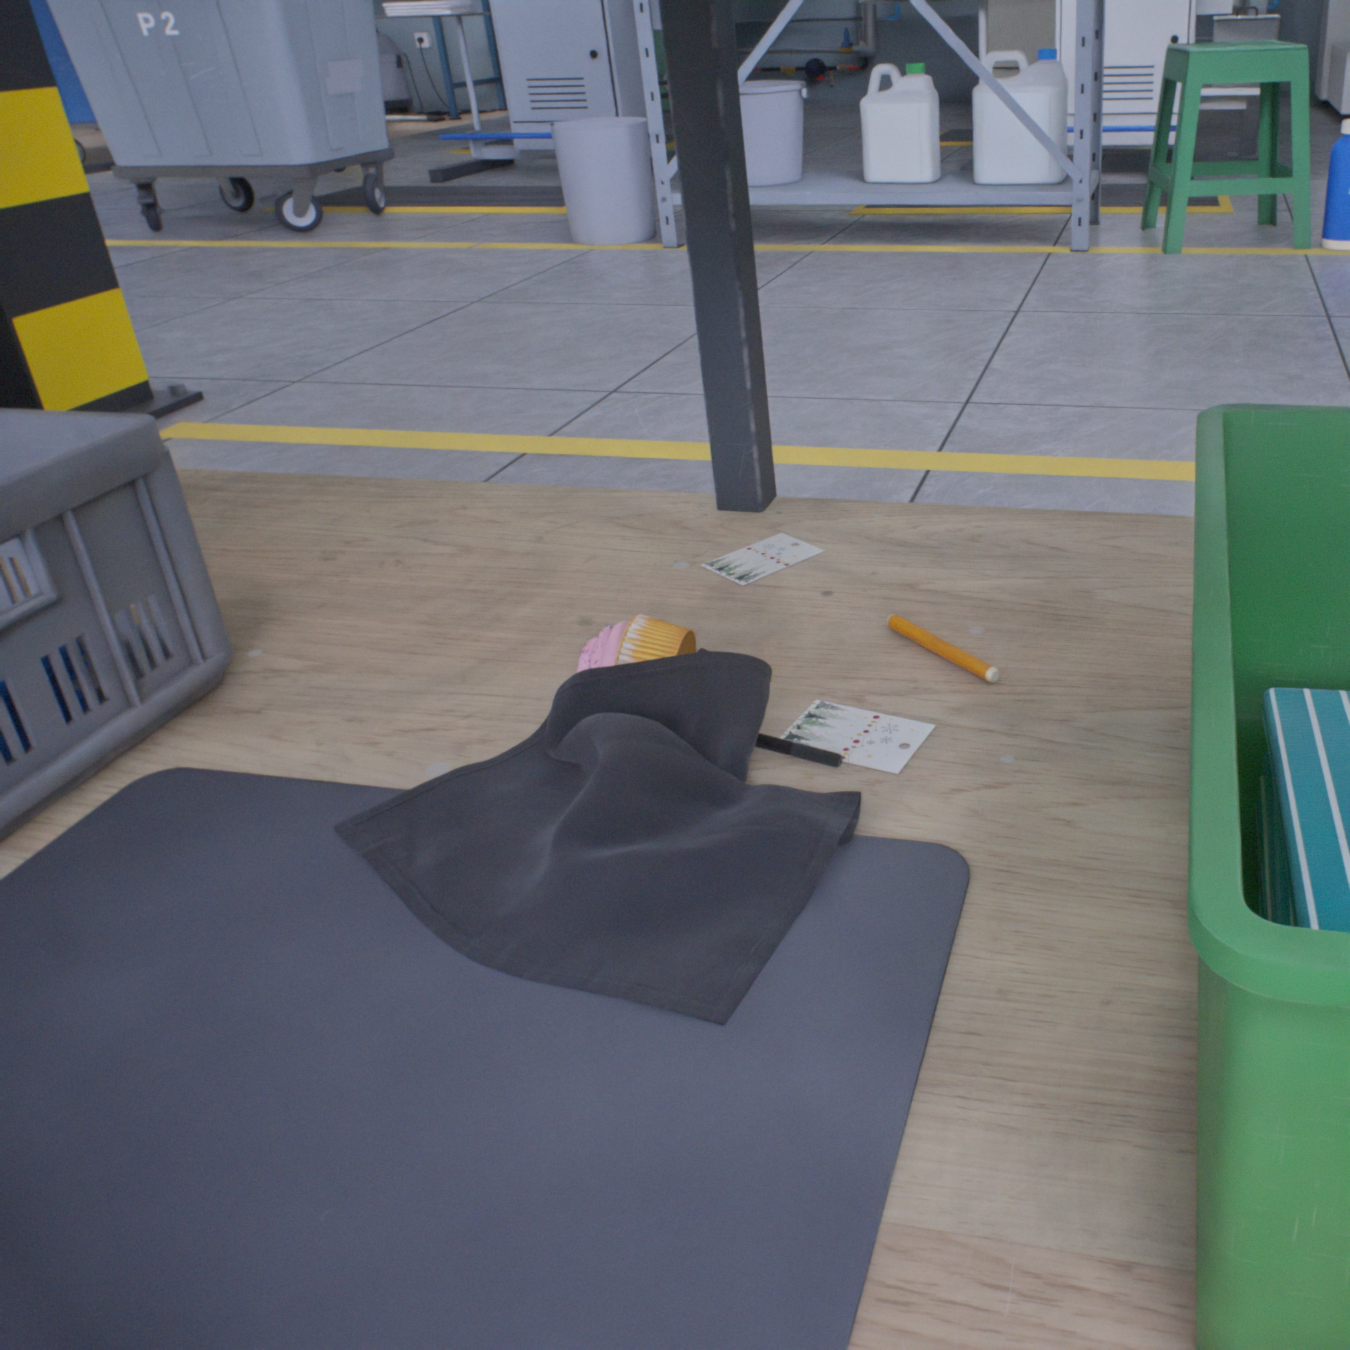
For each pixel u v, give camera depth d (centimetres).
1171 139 403.1
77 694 69.1
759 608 82.6
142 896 57.1
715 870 55.4
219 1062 47.9
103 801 64.7
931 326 237.3
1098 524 93.6
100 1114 45.8
